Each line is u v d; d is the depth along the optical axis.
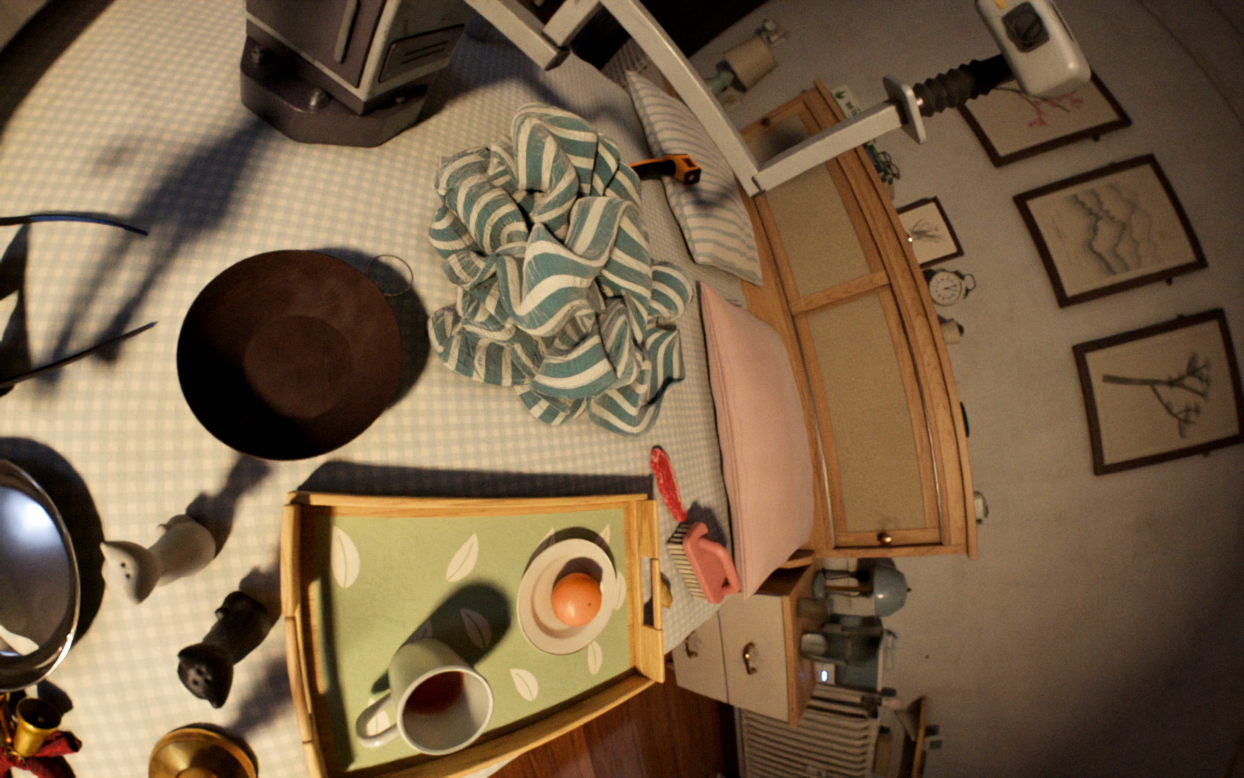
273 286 0.199
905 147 0.837
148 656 0.085
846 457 0.902
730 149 0.288
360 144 0.273
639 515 0.452
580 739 0.809
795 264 0.984
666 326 0.657
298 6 0.124
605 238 0.321
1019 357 0.672
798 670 0.775
